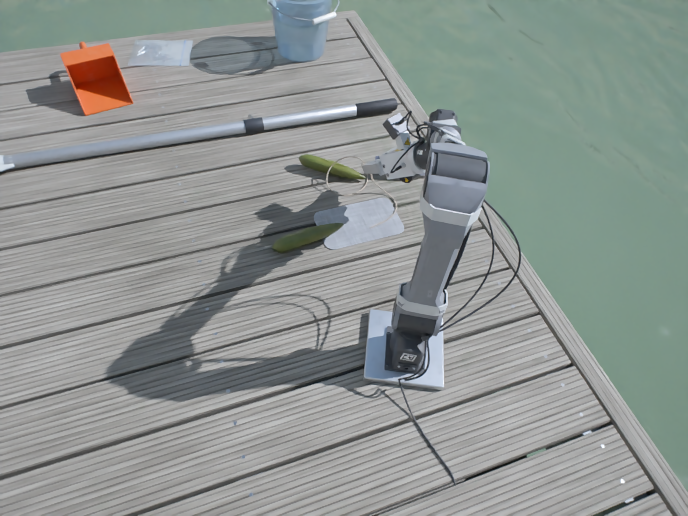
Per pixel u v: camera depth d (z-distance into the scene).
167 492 0.827
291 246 1.115
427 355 0.986
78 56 1.358
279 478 0.850
